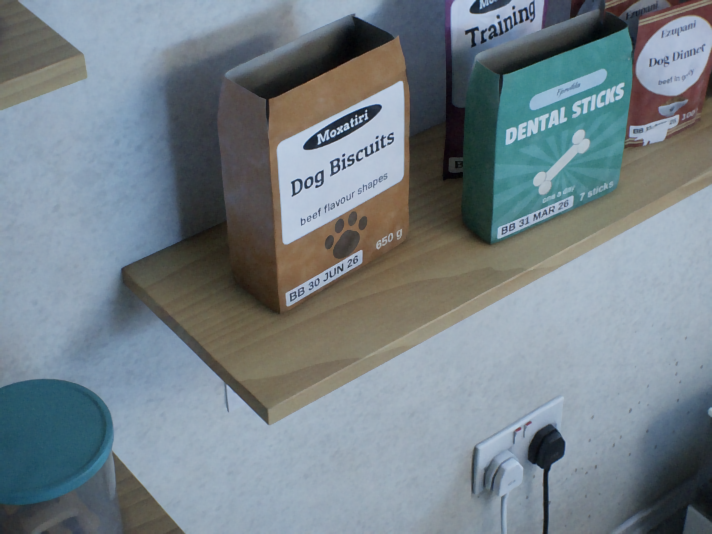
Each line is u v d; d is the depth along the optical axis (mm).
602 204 1250
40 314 1161
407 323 1129
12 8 907
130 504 1155
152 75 1109
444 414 1627
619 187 1270
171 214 1197
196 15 1106
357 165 1114
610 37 1153
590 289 1691
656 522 2122
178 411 1331
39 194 1098
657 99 1293
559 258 1201
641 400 1923
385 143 1126
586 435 1873
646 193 1262
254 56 1166
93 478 1178
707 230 1798
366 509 1625
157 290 1167
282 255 1103
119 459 1196
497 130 1130
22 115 1051
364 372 1107
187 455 1373
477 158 1169
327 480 1545
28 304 1148
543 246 1204
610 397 1862
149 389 1290
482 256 1195
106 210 1149
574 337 1724
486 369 1635
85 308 1190
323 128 1065
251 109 1031
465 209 1217
